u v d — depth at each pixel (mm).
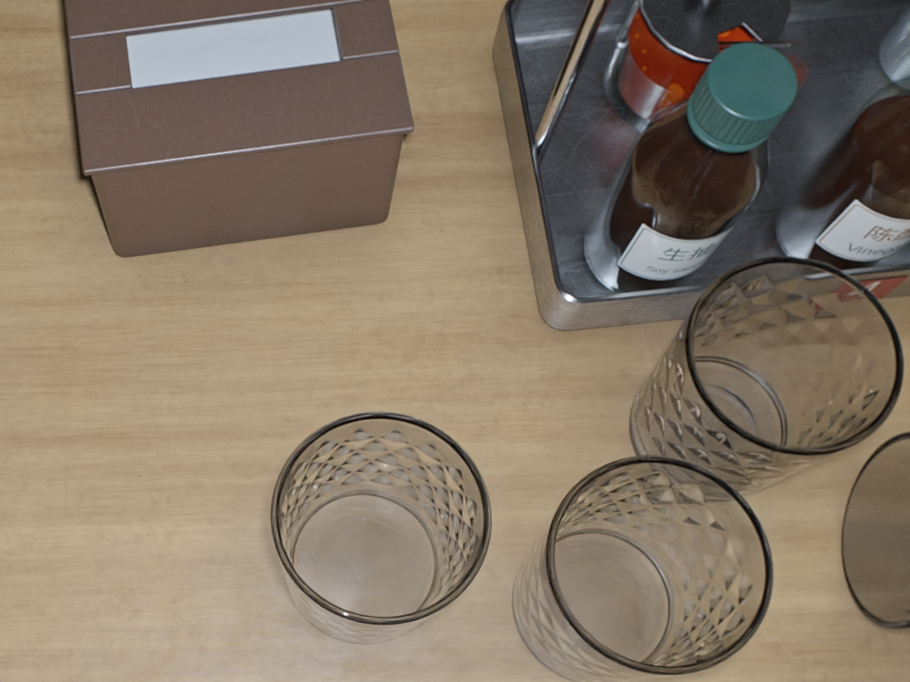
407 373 515
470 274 528
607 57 551
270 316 525
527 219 519
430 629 484
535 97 547
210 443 509
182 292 529
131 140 458
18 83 561
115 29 472
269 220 516
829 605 483
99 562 496
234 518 499
